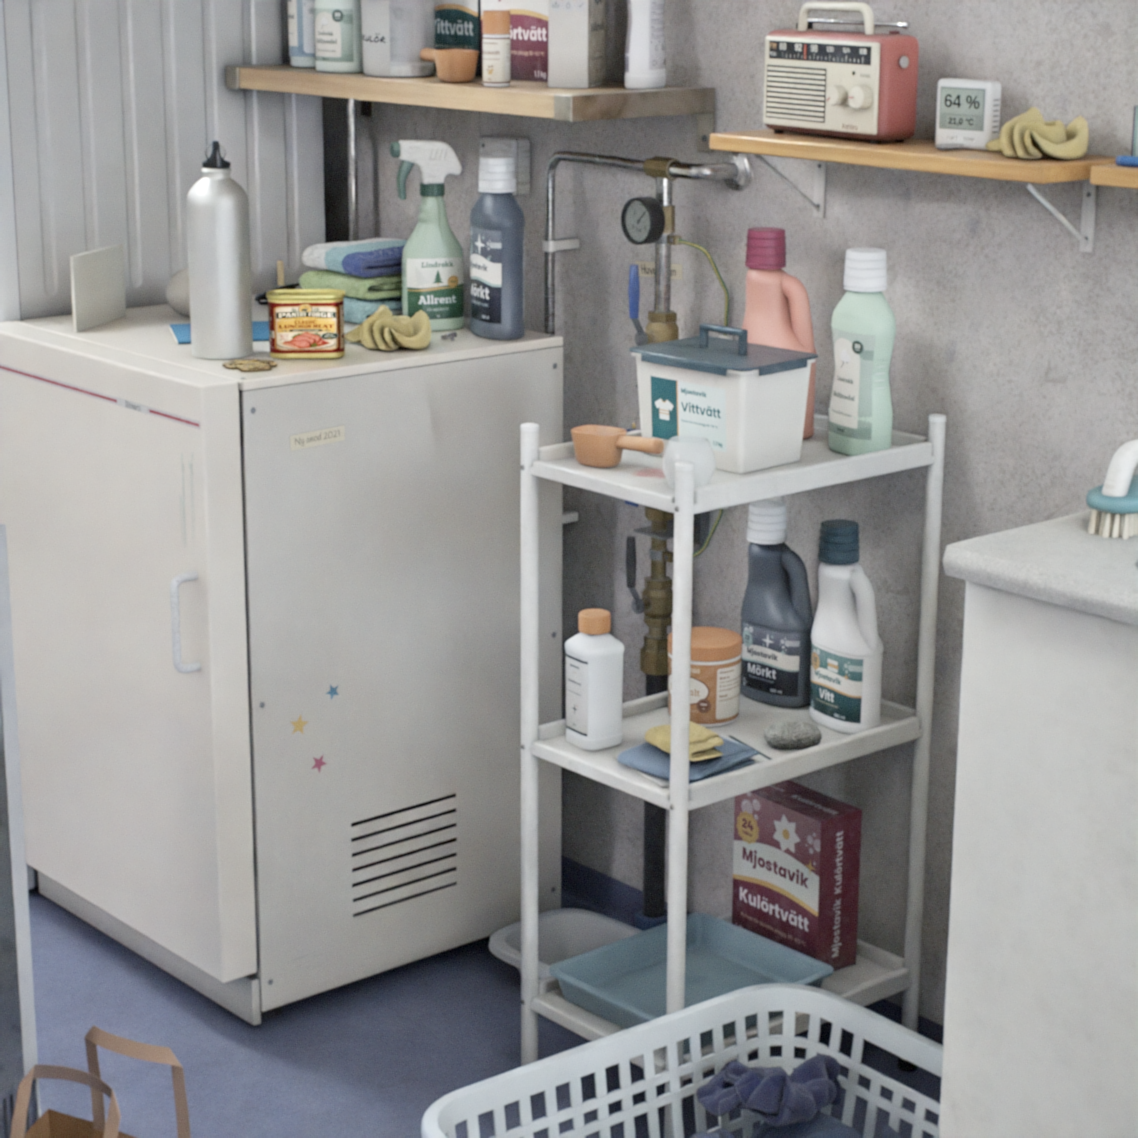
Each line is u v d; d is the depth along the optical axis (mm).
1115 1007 2121
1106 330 2718
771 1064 2770
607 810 3558
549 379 3297
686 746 2701
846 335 2844
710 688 2963
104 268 3379
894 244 2941
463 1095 2506
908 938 3055
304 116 3677
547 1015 2977
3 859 2455
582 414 3451
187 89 3535
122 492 3129
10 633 2417
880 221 2952
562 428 3331
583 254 3391
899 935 3132
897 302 2953
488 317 3260
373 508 3143
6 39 3332
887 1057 3138
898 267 2942
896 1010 3156
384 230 3745
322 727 3161
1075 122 2645
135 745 3216
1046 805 2143
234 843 3107
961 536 2936
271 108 3636
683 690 2681
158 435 3033
